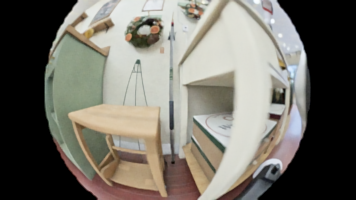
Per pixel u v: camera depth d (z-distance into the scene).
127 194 0.106
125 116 0.216
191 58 0.324
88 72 0.294
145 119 0.212
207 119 0.398
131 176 0.225
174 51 0.572
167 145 0.567
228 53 0.119
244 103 0.085
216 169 0.173
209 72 0.192
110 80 0.493
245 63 0.081
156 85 0.556
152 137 0.143
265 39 0.079
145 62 0.539
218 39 0.140
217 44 0.147
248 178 0.144
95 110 0.212
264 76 0.061
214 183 0.093
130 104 0.526
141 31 0.523
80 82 0.229
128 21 0.492
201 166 0.287
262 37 0.075
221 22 0.115
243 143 0.073
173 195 0.174
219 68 0.151
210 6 0.103
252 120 0.068
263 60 0.061
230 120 0.346
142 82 0.498
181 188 0.228
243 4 0.053
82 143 0.109
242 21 0.062
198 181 0.202
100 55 0.387
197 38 0.226
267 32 0.083
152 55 0.546
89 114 0.158
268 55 0.076
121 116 0.210
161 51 0.510
